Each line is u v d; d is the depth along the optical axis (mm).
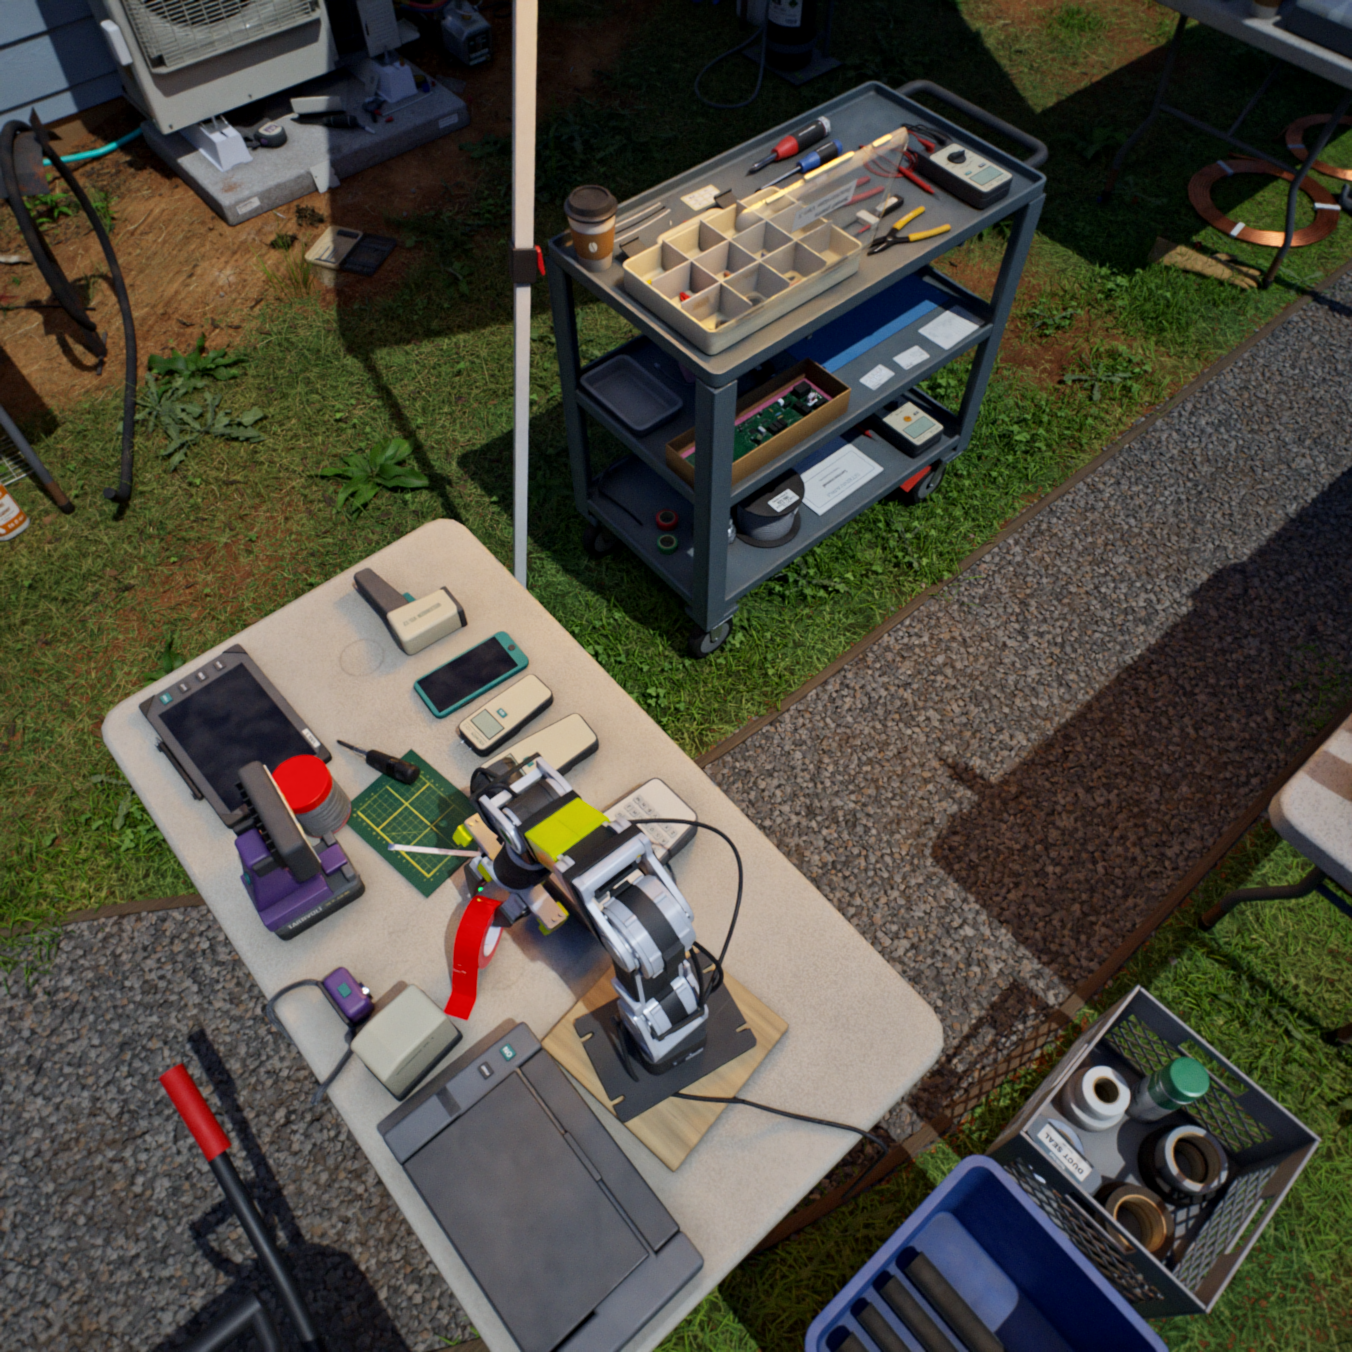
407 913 1353
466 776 1462
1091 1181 1760
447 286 3192
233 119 3560
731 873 1387
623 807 1387
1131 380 3000
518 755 1445
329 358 3027
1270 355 3067
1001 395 2947
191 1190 1846
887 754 2326
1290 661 2477
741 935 1341
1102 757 2332
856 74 3899
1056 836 2221
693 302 1775
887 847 2211
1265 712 2397
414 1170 1123
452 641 1587
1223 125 3730
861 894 2153
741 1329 1735
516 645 1570
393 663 1564
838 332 2295
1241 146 3042
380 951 1326
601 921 964
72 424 2838
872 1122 1223
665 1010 1117
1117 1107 1822
